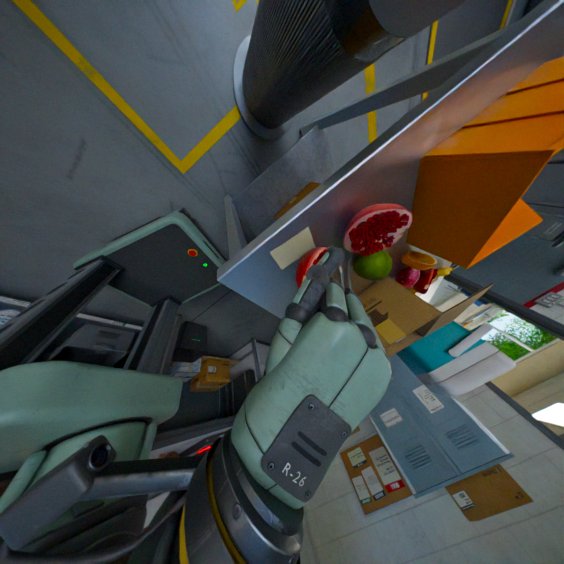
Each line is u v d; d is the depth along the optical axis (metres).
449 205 0.228
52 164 0.590
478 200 0.195
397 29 0.192
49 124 0.534
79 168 0.619
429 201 0.250
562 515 1.084
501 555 1.117
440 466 1.221
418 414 1.427
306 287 0.103
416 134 0.196
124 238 0.638
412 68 0.799
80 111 0.539
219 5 0.505
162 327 0.743
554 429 2.217
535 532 1.100
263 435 0.068
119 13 0.458
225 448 0.075
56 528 0.135
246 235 1.071
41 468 0.240
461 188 0.202
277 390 0.075
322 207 0.215
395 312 0.369
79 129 0.562
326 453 0.069
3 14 0.407
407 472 1.287
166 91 0.576
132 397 0.311
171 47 0.523
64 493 0.062
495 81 0.188
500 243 0.261
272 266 0.253
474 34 0.796
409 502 1.427
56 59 0.468
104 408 0.269
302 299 0.101
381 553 1.363
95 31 0.462
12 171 0.568
